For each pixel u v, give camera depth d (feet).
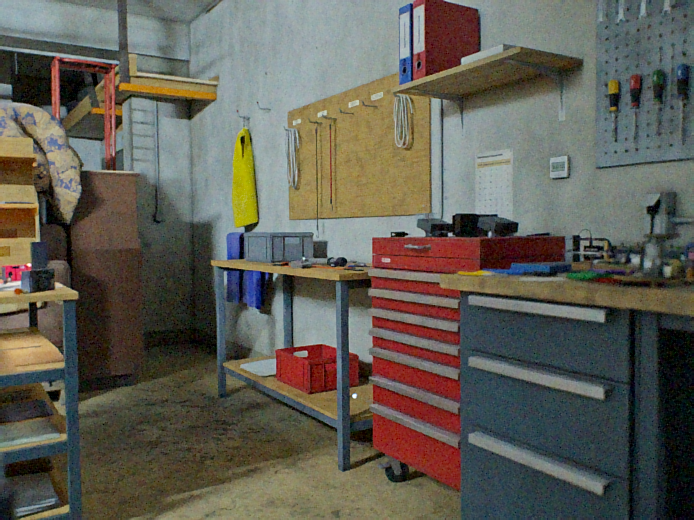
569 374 4.873
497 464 5.557
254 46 14.707
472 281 5.593
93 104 18.610
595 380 4.678
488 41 8.426
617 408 4.530
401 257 7.761
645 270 4.564
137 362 13.725
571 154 7.373
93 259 13.161
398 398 7.817
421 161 9.629
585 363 4.746
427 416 7.349
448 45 8.223
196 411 11.757
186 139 18.655
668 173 6.392
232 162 16.080
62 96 25.108
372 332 8.053
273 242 11.365
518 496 5.362
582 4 7.176
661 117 6.387
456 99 8.813
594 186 7.127
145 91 15.840
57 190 12.529
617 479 4.554
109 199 13.292
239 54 15.462
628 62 6.672
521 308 5.115
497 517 5.580
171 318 18.598
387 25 10.313
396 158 10.159
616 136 6.822
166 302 18.501
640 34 6.547
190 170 18.752
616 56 6.788
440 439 6.995
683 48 6.173
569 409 4.885
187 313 18.855
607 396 4.596
